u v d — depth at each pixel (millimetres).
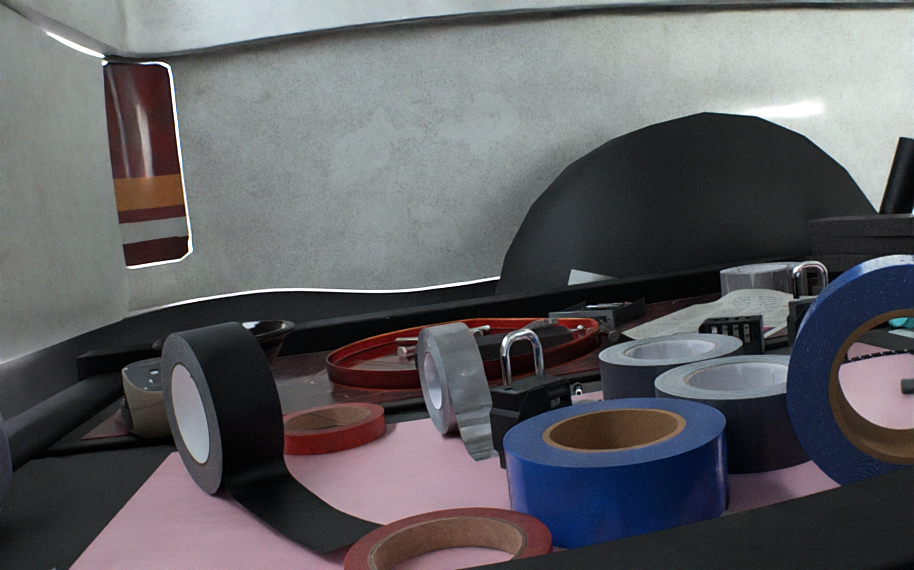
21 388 1156
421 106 1708
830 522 285
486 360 891
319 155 1697
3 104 1046
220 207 1688
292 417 699
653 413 464
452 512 422
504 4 1631
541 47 1725
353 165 1706
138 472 629
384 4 1597
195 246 1679
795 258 1290
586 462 388
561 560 296
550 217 1455
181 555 438
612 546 301
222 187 1685
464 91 1716
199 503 533
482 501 481
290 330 829
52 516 526
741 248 1495
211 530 477
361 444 643
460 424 596
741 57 1800
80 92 1373
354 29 1650
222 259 1694
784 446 452
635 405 482
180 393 585
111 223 1454
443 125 1728
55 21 1200
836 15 1815
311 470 589
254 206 1696
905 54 1862
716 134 1481
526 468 407
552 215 1455
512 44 1713
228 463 516
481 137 1733
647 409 469
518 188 1758
